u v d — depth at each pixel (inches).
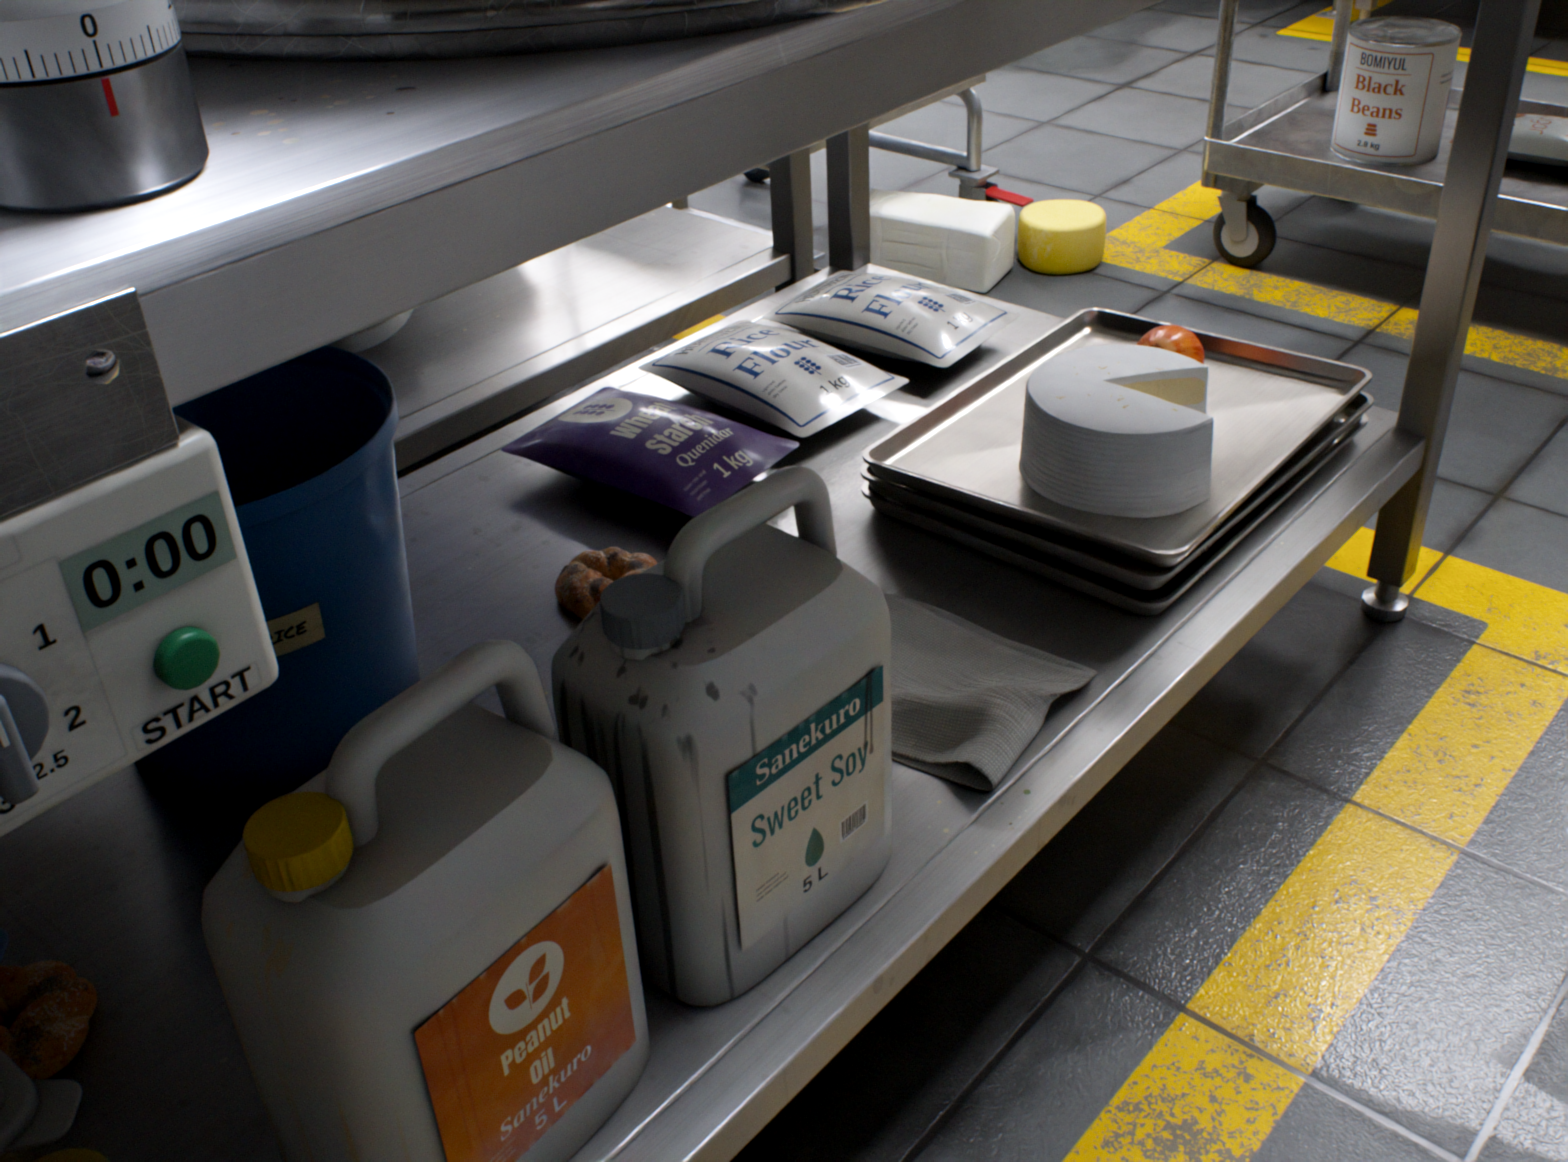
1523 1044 44.47
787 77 21.54
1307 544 51.41
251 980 27.06
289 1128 29.75
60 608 15.57
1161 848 51.74
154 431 15.78
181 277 15.55
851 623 34.06
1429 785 53.86
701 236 77.27
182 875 40.09
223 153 17.48
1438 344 55.45
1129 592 49.19
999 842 40.02
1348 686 58.70
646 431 55.13
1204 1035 45.16
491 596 50.57
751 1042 34.88
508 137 18.13
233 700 17.62
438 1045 27.42
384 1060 26.77
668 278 72.83
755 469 54.60
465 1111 28.70
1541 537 66.92
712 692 31.61
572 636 33.51
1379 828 52.16
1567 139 85.07
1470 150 51.74
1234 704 58.04
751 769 32.69
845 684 34.35
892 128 118.79
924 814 40.99
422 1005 26.82
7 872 40.43
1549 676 58.75
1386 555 60.66
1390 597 61.84
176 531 16.28
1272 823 52.55
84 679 16.05
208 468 16.34
